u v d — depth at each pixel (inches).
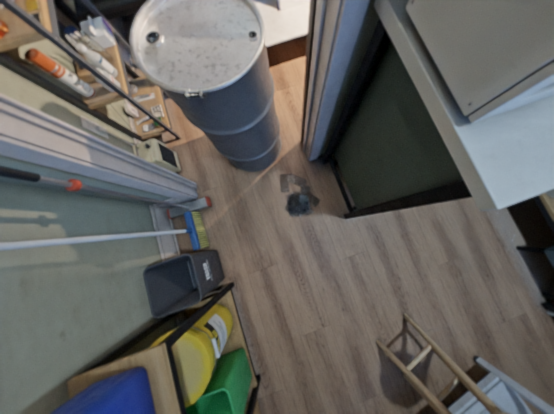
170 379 20.00
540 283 44.49
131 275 31.93
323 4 16.75
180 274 41.24
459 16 10.45
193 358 26.79
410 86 17.02
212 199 47.60
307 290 44.15
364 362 41.75
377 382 41.13
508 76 9.36
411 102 17.51
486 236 46.24
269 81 27.40
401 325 42.97
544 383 41.15
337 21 16.37
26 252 20.73
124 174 27.15
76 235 26.00
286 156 49.49
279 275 44.68
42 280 21.20
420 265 45.10
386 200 27.73
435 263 45.18
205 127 28.25
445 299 43.89
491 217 46.99
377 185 28.78
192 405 32.68
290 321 43.07
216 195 47.77
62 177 23.38
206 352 26.92
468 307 43.61
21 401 17.16
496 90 10.00
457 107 12.67
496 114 11.72
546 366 41.68
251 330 42.75
